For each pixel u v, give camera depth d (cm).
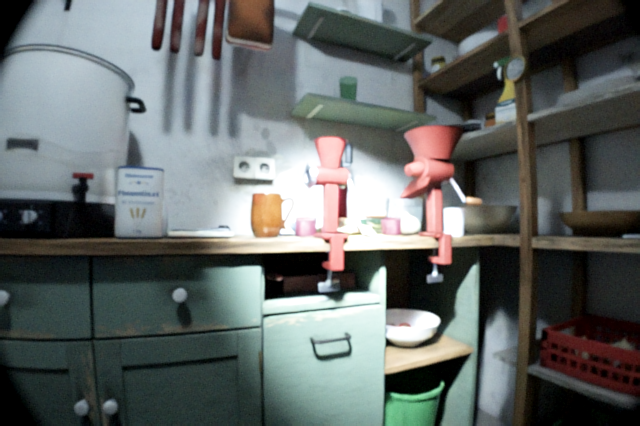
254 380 74.9
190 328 69.7
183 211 106.4
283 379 77.8
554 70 117.8
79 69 64.0
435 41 154.6
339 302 87.0
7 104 56.0
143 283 66.3
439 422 119.5
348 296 91.1
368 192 135.6
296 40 124.8
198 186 108.6
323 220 83.7
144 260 66.5
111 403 59.7
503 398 135.6
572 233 108.5
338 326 84.3
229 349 73.0
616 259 97.2
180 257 69.5
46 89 59.4
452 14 136.3
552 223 119.9
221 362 72.6
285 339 78.4
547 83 121.0
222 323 72.6
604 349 73.0
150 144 102.7
